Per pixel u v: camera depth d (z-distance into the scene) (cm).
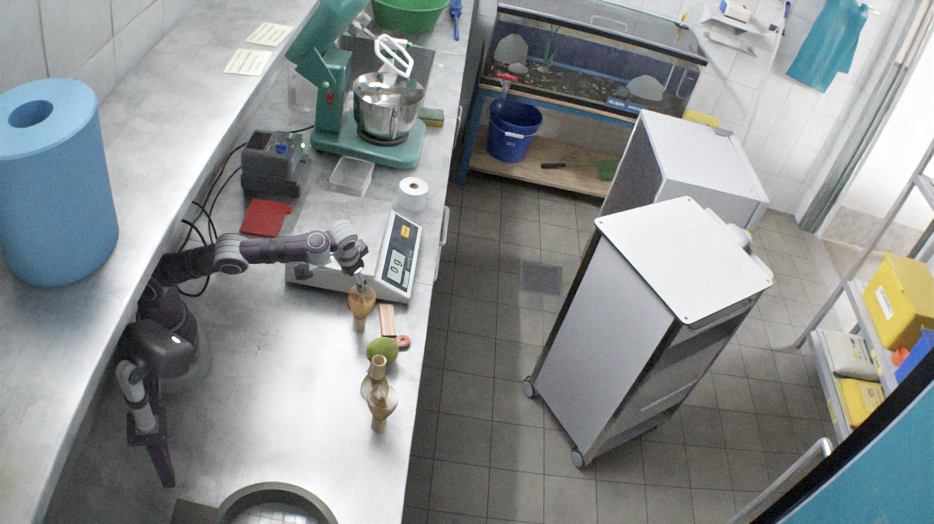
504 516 209.0
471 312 273.1
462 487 214.4
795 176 363.9
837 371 261.0
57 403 57.8
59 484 95.9
